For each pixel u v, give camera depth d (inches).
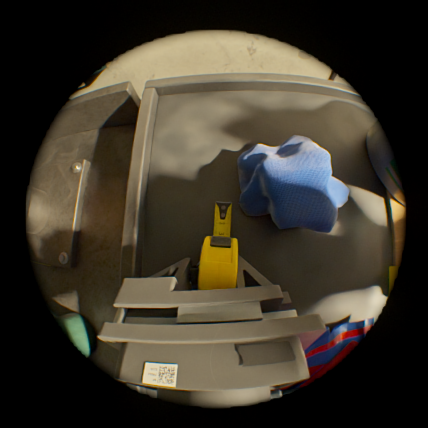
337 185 5.53
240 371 2.22
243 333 2.56
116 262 9.18
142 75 8.55
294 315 2.98
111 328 2.72
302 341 2.82
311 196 4.93
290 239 6.34
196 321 2.88
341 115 7.12
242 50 7.23
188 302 3.09
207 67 8.32
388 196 6.23
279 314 3.03
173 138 7.38
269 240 6.38
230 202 6.30
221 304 3.11
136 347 2.58
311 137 6.99
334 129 7.01
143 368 2.30
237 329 2.63
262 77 7.03
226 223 6.23
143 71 8.29
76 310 8.83
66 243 9.00
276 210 5.18
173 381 2.14
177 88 7.51
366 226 6.21
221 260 4.53
